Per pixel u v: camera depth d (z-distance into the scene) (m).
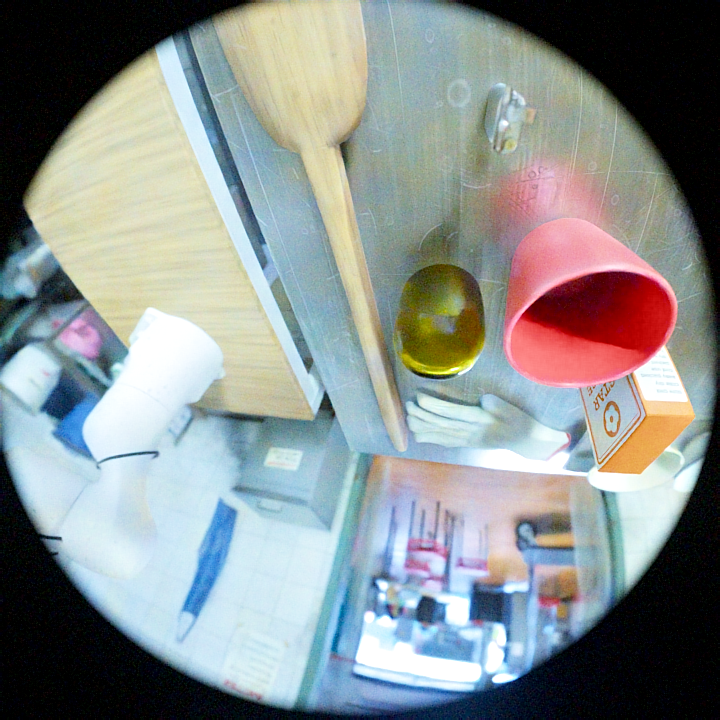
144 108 0.287
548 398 0.380
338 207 0.242
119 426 0.416
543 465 0.498
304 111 0.195
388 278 0.310
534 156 0.205
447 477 2.494
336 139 0.207
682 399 0.182
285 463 1.710
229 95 0.218
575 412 0.387
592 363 0.226
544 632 5.796
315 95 0.185
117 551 0.354
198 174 0.340
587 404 0.277
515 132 0.153
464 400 0.421
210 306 0.493
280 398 0.652
